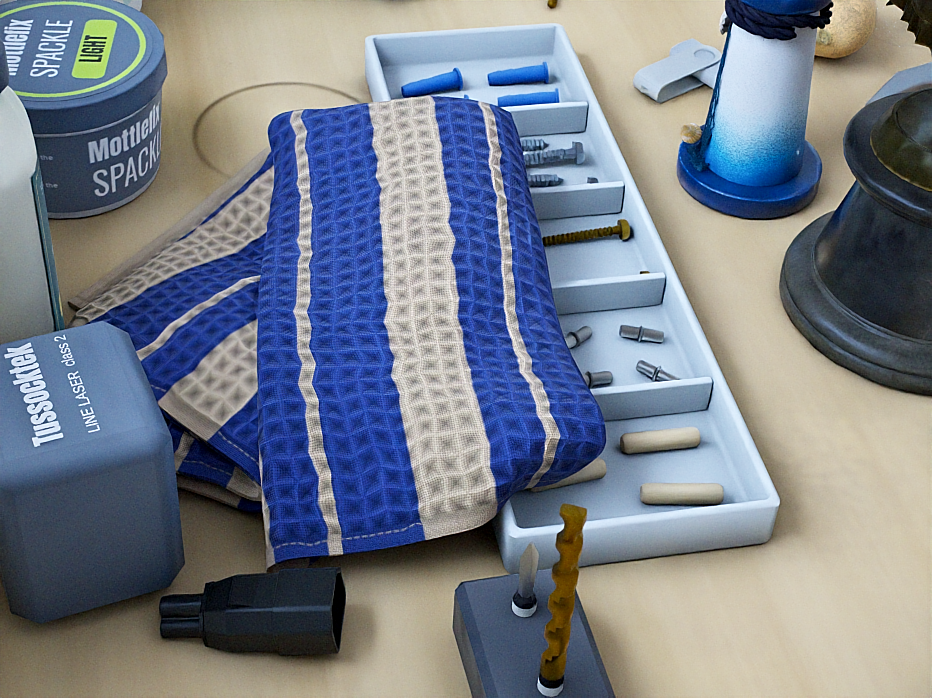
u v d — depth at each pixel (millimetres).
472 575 584
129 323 637
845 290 672
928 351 660
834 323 672
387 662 554
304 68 822
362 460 579
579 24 866
